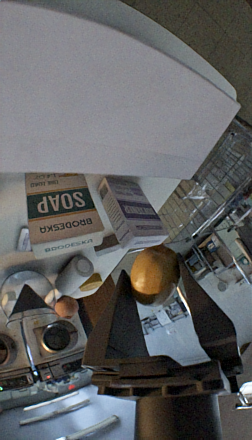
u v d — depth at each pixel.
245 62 1.044
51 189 0.164
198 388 0.066
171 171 0.105
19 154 0.057
